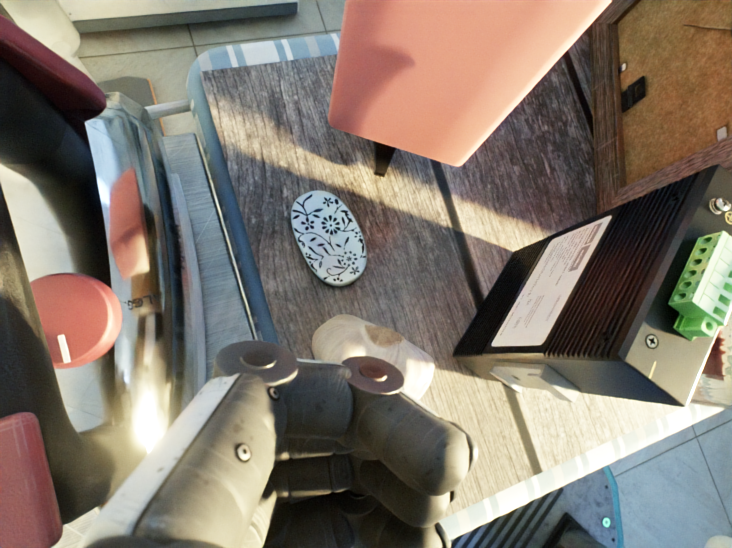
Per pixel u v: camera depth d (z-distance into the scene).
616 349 0.138
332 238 0.255
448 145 0.203
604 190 0.304
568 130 0.317
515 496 0.266
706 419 1.364
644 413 0.293
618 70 0.305
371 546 0.135
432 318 0.268
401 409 0.094
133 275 0.198
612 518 0.950
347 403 0.096
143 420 0.191
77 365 0.181
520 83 0.154
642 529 1.251
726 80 0.229
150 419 0.193
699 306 0.133
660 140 0.266
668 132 0.261
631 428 0.289
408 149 0.215
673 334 0.140
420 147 0.210
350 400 0.097
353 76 0.170
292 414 0.093
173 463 0.063
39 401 0.126
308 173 0.265
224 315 0.260
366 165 0.275
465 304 0.275
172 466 0.063
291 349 0.245
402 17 0.137
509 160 0.301
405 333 0.263
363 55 0.157
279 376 0.092
